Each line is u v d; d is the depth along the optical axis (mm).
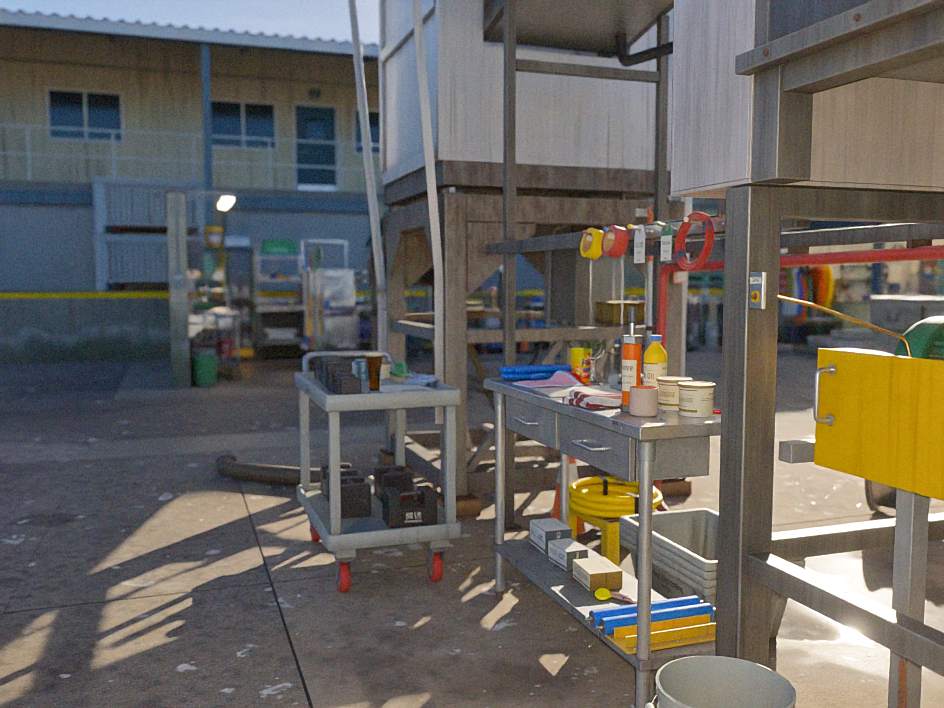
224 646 2963
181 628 3117
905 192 2292
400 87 5302
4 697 2600
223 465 5499
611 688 2653
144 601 3382
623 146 4840
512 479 4360
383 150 5699
